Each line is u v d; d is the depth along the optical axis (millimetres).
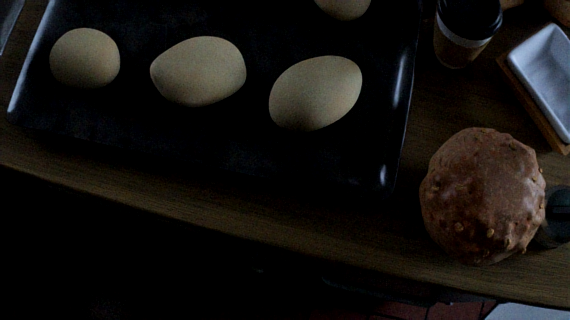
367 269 514
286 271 1404
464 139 446
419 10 554
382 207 526
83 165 565
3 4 641
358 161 536
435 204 442
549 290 486
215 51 537
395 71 555
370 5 580
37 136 580
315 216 530
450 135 539
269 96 562
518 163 421
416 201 525
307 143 545
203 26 591
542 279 490
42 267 1462
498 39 562
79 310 1420
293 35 578
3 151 580
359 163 535
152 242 1454
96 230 1477
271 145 548
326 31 576
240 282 1406
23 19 628
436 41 521
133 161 561
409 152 538
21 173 574
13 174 1420
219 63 537
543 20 564
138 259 1445
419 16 551
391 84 553
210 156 546
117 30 601
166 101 571
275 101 528
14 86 602
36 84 592
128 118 570
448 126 541
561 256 494
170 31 594
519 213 414
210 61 535
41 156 573
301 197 536
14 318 1427
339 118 527
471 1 461
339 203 531
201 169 552
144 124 567
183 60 532
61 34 609
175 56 534
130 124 568
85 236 1475
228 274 1415
